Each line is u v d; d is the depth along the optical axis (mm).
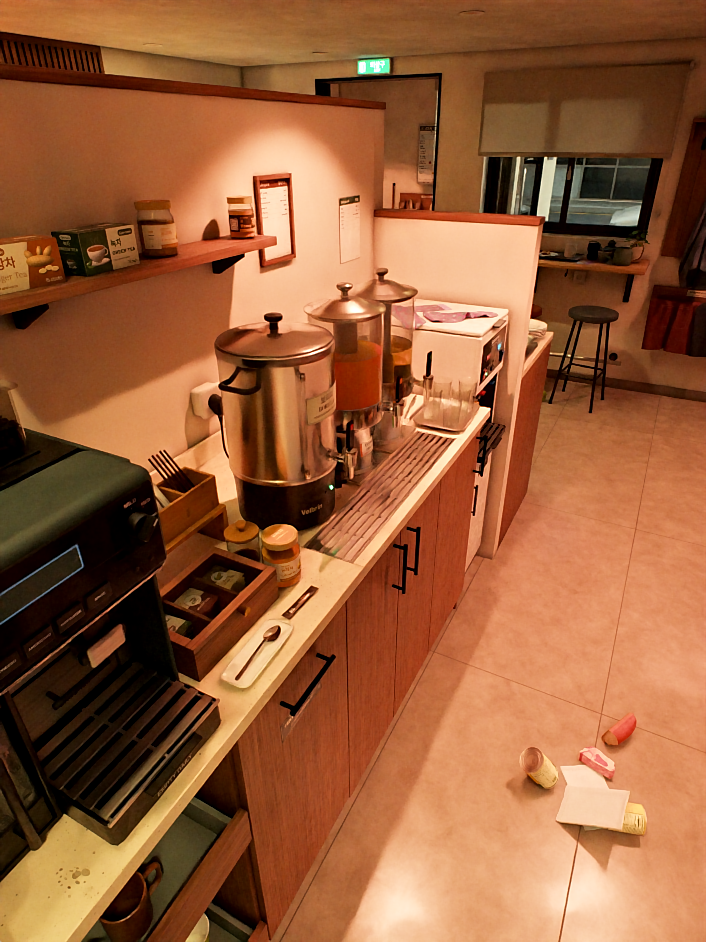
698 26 3084
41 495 661
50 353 1163
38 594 612
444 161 4366
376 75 4321
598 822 1586
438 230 2144
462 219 2085
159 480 1495
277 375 1137
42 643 627
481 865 1565
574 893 1506
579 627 2320
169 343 1441
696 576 2586
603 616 2373
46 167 1072
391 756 1841
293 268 1838
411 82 6951
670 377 4307
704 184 3702
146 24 2966
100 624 736
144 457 1453
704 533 2865
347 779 1557
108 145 1173
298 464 1244
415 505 1464
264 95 1535
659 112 3613
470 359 1939
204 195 1434
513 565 2657
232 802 1060
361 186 2098
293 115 1668
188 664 971
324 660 1228
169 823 800
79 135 1114
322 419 1235
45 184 1077
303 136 1732
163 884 1023
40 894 706
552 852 1592
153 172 1284
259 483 1262
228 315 1613
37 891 709
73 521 638
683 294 4021
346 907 1480
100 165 1167
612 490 3215
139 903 921
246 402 1175
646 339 4166
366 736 1624
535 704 2007
